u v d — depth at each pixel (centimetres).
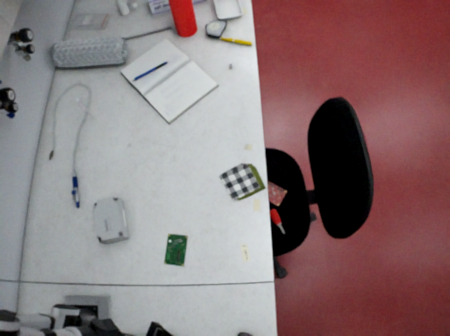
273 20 234.0
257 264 88.7
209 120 104.4
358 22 231.4
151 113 106.3
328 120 98.0
